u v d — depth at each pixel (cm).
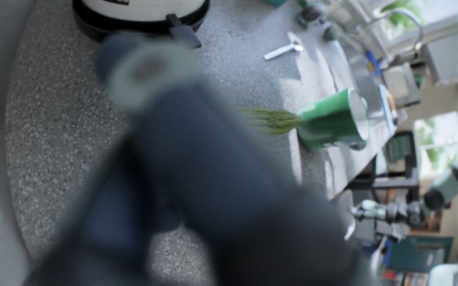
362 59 71.3
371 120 50.2
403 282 340.8
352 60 75.5
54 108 10.4
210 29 20.0
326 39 40.1
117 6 9.8
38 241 7.9
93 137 12.3
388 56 89.0
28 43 8.1
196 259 15.2
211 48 19.6
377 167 119.7
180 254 14.6
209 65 19.1
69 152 11.0
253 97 21.7
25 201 8.0
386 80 98.4
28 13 8.1
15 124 8.0
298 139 25.1
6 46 6.2
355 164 36.2
